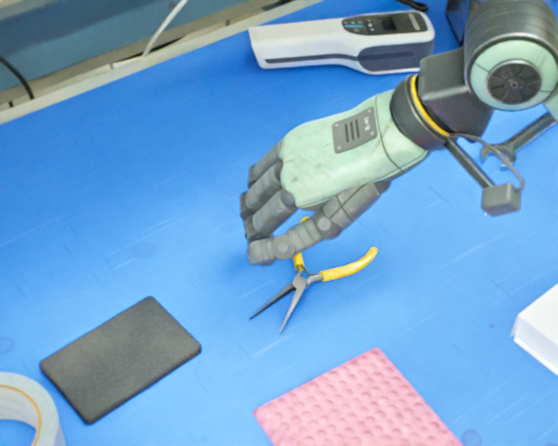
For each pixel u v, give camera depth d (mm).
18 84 1121
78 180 966
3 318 832
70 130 1025
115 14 1148
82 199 946
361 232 919
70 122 1035
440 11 1216
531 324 796
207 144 1012
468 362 807
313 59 1078
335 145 752
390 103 739
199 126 1034
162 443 743
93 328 826
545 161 1002
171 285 864
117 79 1095
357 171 739
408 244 908
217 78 1099
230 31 1176
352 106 1065
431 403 776
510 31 648
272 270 880
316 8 1215
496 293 865
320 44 1066
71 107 1055
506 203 666
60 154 995
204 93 1078
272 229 788
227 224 924
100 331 814
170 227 919
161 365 789
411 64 1096
